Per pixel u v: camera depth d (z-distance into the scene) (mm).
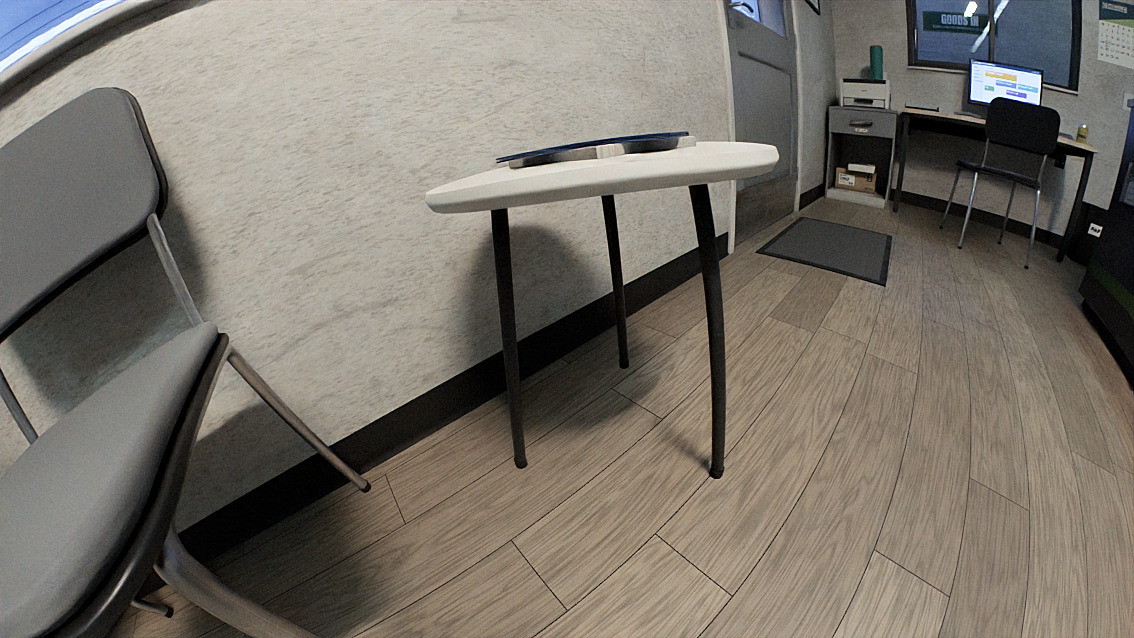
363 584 461
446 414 764
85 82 156
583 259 832
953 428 392
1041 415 284
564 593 415
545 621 386
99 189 195
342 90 403
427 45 439
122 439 114
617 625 362
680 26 702
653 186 214
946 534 271
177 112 271
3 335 138
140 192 232
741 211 1247
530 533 508
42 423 237
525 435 695
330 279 518
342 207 485
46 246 162
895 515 338
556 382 819
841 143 1920
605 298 929
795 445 512
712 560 402
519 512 545
